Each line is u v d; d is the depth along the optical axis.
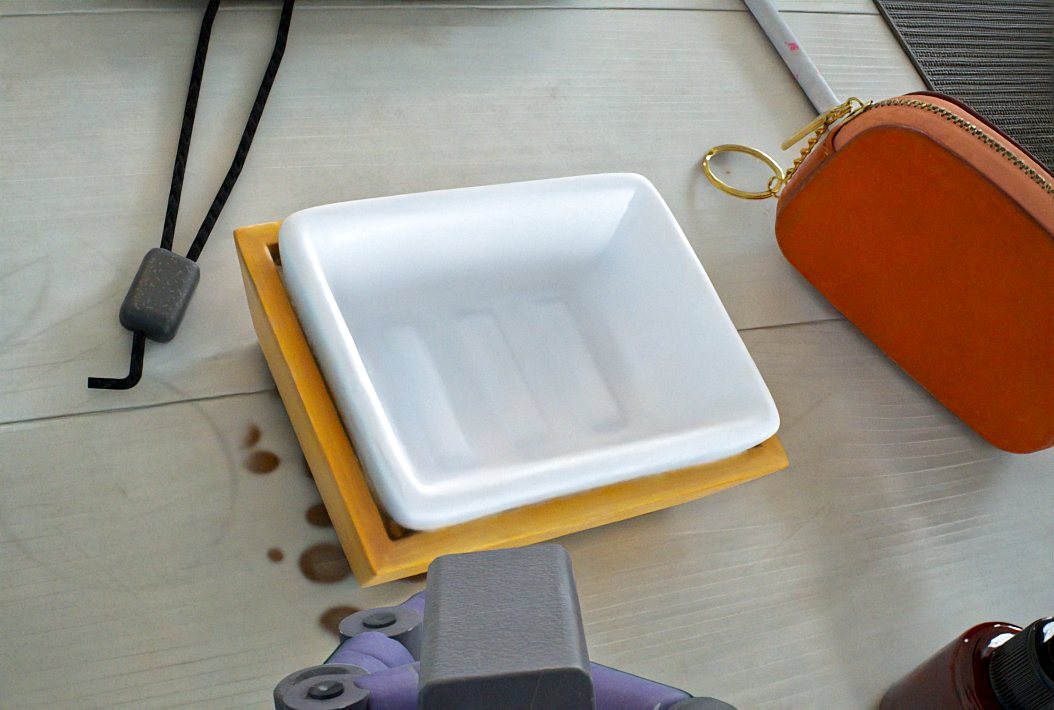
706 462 0.401
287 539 0.386
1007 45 0.638
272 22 0.483
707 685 0.409
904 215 0.467
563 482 0.365
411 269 0.404
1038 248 0.446
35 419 0.377
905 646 0.442
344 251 0.388
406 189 0.466
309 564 0.384
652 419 0.421
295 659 0.369
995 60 0.627
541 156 0.495
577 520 0.376
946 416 0.501
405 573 0.372
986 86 0.614
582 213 0.426
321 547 0.388
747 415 0.404
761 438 0.399
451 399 0.399
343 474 0.358
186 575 0.370
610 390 0.420
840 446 0.476
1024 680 0.380
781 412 0.474
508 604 0.140
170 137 0.442
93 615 0.355
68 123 0.431
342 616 0.379
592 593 0.412
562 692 0.126
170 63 0.458
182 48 0.463
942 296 0.473
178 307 0.400
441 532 0.360
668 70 0.544
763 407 0.404
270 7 0.487
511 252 0.420
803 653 0.427
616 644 0.406
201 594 0.369
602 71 0.530
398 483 0.348
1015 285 0.456
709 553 0.434
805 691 0.420
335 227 0.383
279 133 0.459
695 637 0.416
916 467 0.483
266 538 0.384
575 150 0.503
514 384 0.407
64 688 0.343
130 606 0.360
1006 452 0.503
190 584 0.369
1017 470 0.501
